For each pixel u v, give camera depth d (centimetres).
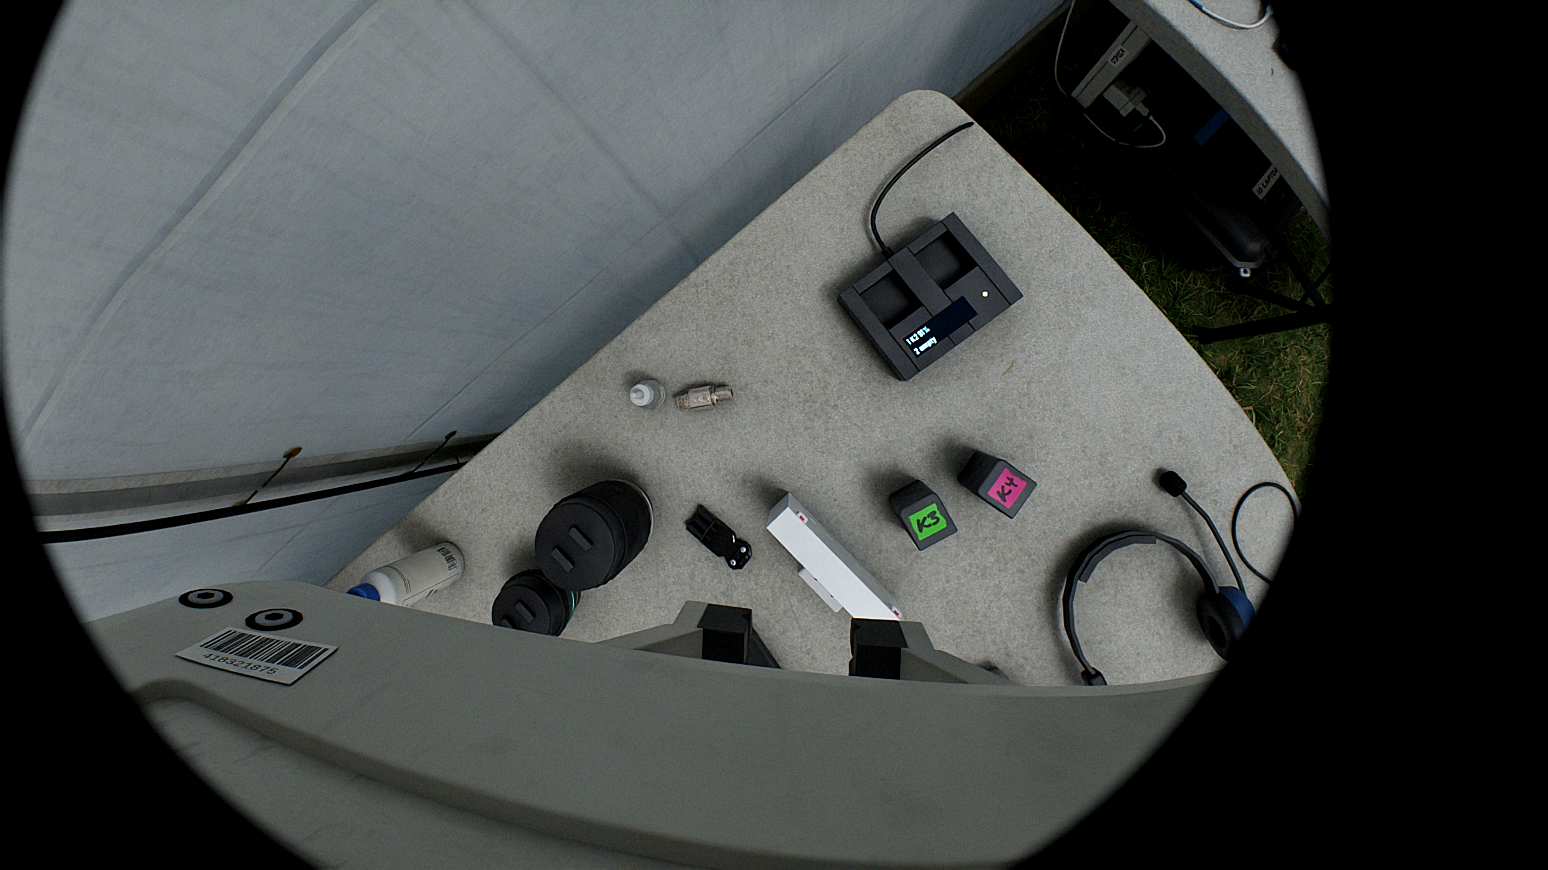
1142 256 117.2
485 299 58.8
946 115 60.3
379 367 55.9
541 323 73.8
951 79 108.3
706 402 59.5
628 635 10.4
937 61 93.4
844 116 85.4
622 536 48.7
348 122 31.5
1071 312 54.6
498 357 74.0
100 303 28.7
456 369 68.3
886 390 57.8
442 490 67.8
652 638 10.3
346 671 6.8
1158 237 116.5
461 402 77.8
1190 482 49.4
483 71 35.0
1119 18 125.0
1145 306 52.8
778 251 62.5
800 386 59.9
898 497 53.3
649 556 61.0
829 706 6.6
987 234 57.6
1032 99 127.7
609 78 43.3
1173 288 114.6
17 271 23.1
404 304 50.0
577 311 78.4
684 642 10.6
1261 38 52.5
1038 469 53.3
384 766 5.1
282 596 8.8
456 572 63.9
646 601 60.3
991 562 53.0
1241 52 53.1
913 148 60.6
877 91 85.9
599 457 63.9
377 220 39.1
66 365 29.5
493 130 40.0
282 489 62.4
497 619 54.7
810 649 55.7
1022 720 6.0
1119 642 48.8
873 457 57.2
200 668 6.2
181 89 23.4
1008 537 53.0
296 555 83.9
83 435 34.6
